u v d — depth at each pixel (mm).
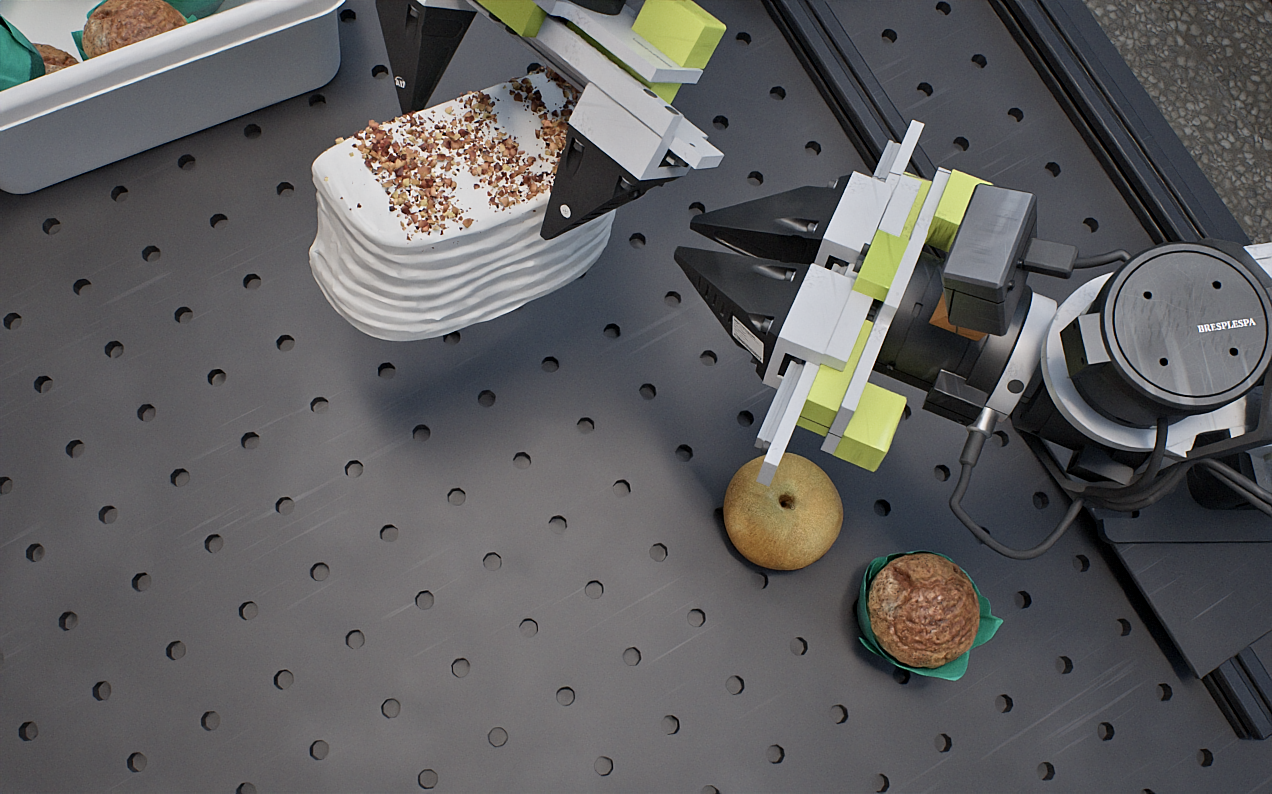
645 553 828
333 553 811
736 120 909
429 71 565
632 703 804
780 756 815
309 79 864
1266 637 848
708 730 804
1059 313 476
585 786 789
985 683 825
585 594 818
